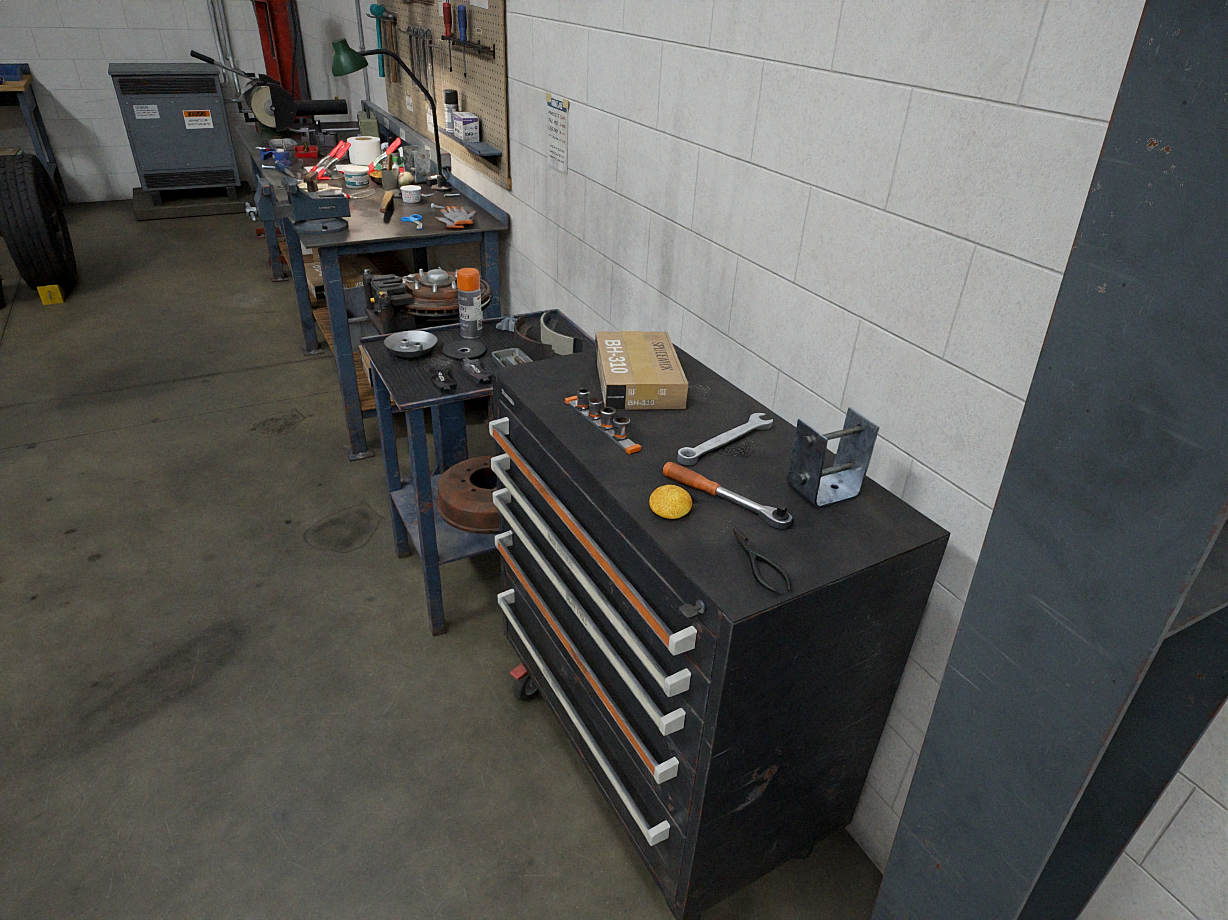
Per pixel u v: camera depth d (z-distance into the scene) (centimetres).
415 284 248.9
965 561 140.2
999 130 116.6
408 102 387.3
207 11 594.2
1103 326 70.3
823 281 156.9
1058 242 112.3
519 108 272.8
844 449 139.3
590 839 186.1
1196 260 61.9
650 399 160.8
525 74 262.2
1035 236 115.2
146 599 247.2
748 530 128.7
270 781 195.1
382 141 427.8
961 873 114.4
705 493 137.2
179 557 264.8
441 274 252.2
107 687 217.4
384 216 305.3
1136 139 63.2
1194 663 104.0
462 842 184.0
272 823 185.8
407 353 217.3
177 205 589.2
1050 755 91.7
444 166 352.8
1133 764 115.1
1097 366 72.0
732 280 184.0
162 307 445.7
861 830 185.9
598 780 177.6
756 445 152.0
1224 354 62.2
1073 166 108.1
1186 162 60.5
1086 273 70.3
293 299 465.0
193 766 197.7
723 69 170.2
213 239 553.1
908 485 148.4
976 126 119.8
